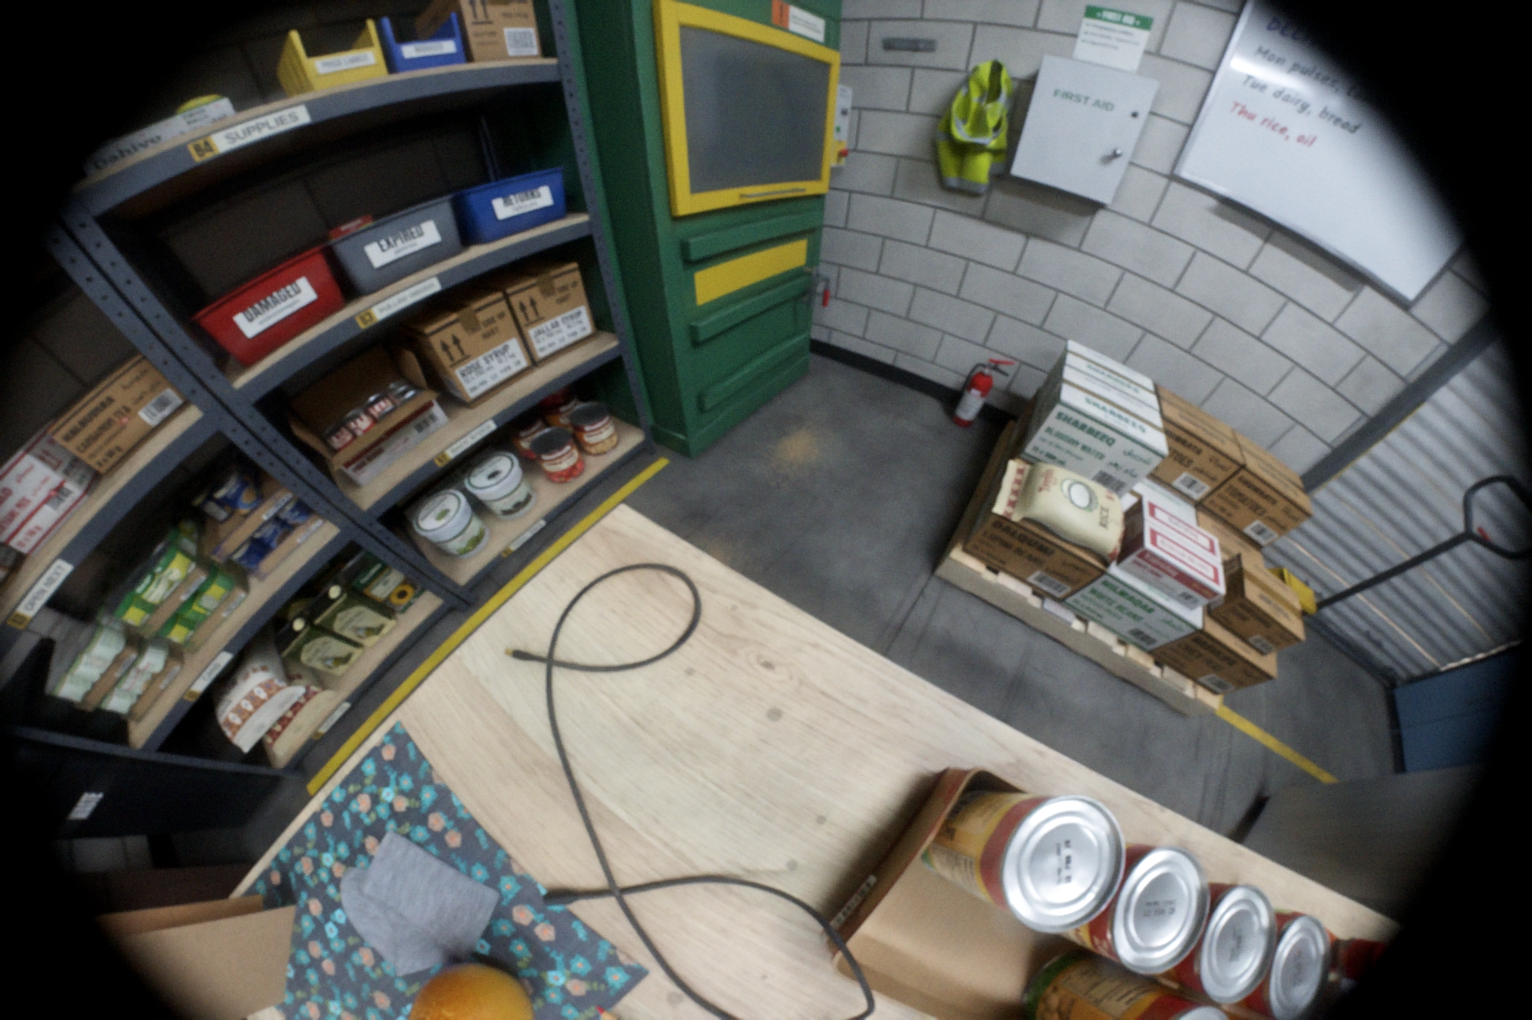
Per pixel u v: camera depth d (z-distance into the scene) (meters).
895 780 0.240
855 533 1.441
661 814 0.227
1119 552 0.917
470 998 0.102
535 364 1.091
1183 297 0.892
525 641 0.300
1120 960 0.083
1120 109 0.523
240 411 0.435
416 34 0.377
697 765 0.249
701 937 0.176
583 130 0.624
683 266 1.012
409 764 0.229
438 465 0.912
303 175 0.463
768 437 1.751
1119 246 0.924
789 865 0.207
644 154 0.679
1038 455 1.109
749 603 0.324
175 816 0.406
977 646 1.174
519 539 1.313
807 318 1.758
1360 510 0.713
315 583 0.932
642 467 1.642
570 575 0.338
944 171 1.050
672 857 0.209
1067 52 0.506
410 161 0.650
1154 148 0.597
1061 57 0.490
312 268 0.437
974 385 1.620
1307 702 0.860
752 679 0.287
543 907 0.179
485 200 0.619
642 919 0.182
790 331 1.712
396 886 0.165
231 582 0.573
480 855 0.196
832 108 0.901
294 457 0.573
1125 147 0.604
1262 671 0.677
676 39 0.456
